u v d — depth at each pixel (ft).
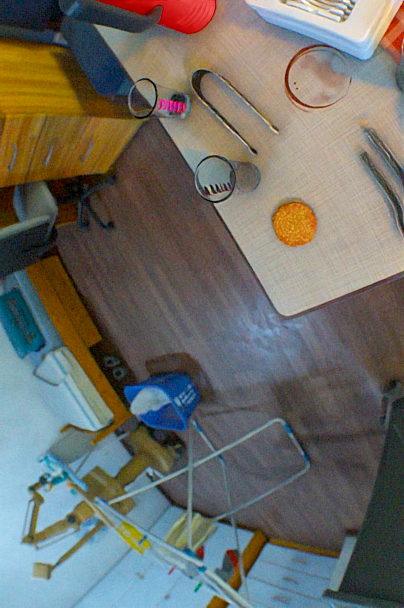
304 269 1.082
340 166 0.861
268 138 0.964
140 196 4.820
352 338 3.524
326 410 4.180
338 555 5.351
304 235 1.014
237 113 0.988
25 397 8.623
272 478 5.723
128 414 7.103
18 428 8.012
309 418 4.445
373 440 3.832
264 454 5.525
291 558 5.929
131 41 1.101
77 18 0.531
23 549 6.163
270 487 5.921
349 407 3.905
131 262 5.635
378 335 3.291
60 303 7.017
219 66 0.942
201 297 4.853
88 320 7.416
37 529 6.805
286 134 0.921
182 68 1.028
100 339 7.450
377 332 3.287
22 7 2.136
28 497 7.166
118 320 6.792
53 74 3.014
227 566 3.117
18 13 2.182
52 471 7.780
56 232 4.554
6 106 2.380
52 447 8.146
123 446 10.306
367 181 0.828
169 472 9.128
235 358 4.925
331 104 0.790
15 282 6.743
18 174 3.363
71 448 8.956
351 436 4.060
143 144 4.348
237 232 1.197
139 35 1.064
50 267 7.172
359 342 3.481
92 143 3.671
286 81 0.836
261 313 4.254
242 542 6.901
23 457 7.694
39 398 8.955
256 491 6.349
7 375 8.478
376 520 1.694
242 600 2.322
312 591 4.640
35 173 3.597
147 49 1.075
